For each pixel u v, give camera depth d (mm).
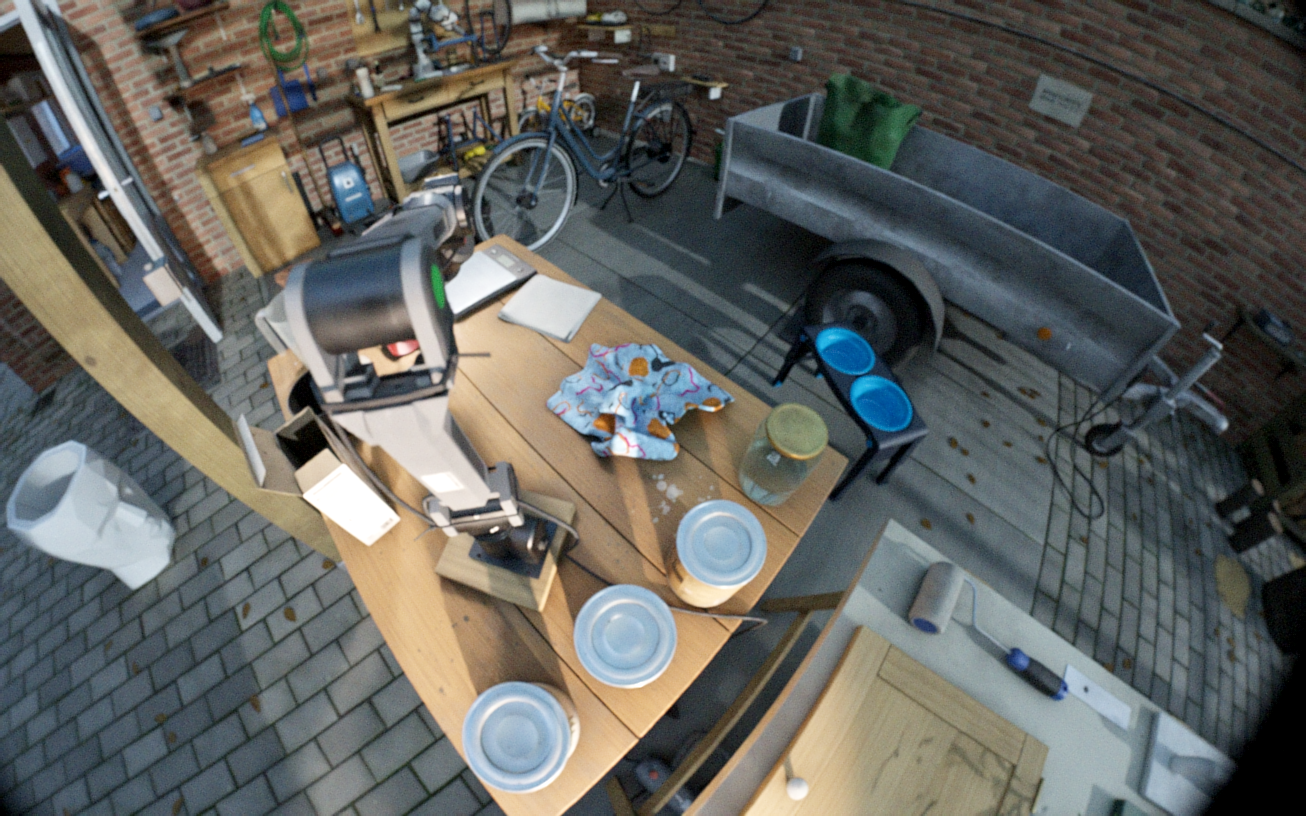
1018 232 1094
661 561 505
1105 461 1276
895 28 1894
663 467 605
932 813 266
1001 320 1271
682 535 422
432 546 518
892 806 285
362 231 2821
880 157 1819
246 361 1903
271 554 1204
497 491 381
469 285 894
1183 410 1373
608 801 753
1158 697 571
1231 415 1119
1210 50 727
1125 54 1062
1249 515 784
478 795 754
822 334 1463
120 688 743
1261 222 791
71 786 446
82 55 1244
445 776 782
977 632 425
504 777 255
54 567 966
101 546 824
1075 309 1035
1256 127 679
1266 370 906
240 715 805
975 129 1863
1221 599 674
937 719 347
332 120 2622
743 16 2535
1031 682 346
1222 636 581
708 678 981
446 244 499
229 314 2199
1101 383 1023
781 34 2425
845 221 1613
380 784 747
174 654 883
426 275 215
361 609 1107
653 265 2387
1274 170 667
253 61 2020
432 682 392
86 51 1252
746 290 2213
